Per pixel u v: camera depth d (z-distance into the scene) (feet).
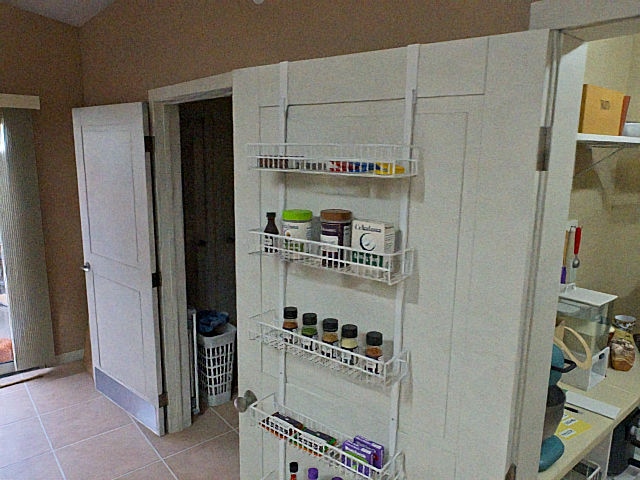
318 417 4.647
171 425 9.775
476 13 3.555
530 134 3.082
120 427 9.987
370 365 3.804
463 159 3.395
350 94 3.898
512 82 3.107
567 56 3.187
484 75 3.211
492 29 3.472
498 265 3.332
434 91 3.447
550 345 3.752
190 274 13.650
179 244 9.256
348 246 3.886
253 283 4.968
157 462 8.896
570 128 3.383
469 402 3.618
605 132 5.220
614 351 6.334
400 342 3.901
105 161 9.553
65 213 12.314
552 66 3.128
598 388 5.865
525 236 3.191
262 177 4.700
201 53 6.993
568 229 6.990
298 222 4.047
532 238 3.360
